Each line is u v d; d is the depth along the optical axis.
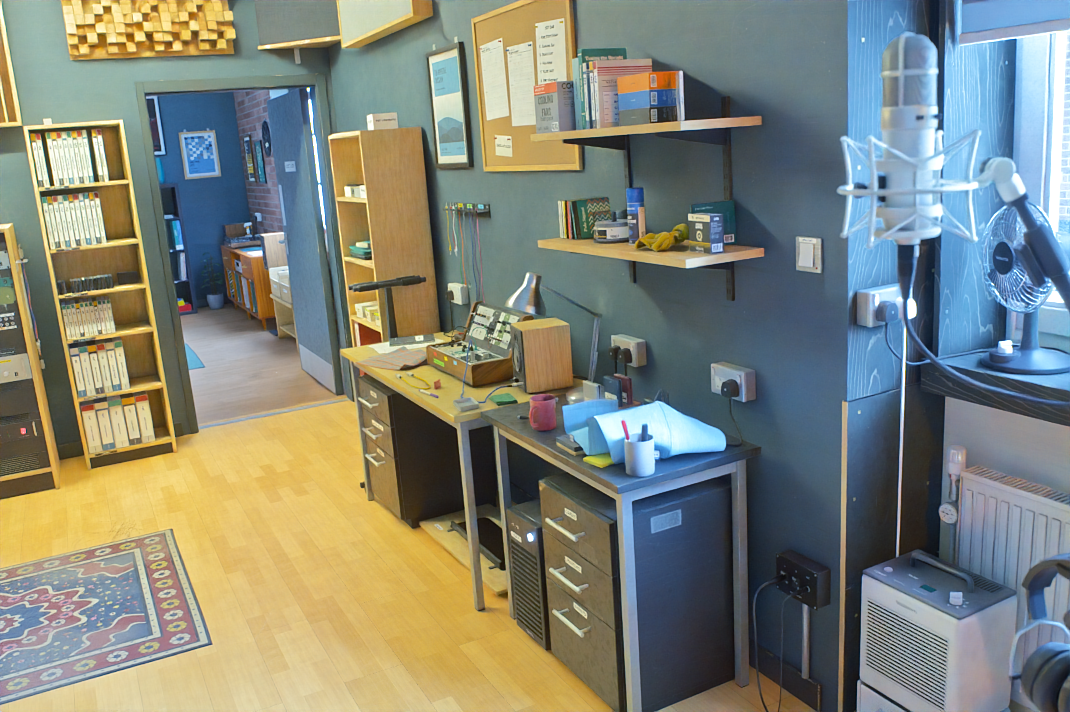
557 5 3.121
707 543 2.564
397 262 4.477
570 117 2.775
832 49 2.096
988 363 2.173
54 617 3.389
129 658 3.065
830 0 2.075
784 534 2.546
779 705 2.453
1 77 4.821
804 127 2.218
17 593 3.608
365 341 4.955
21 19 4.853
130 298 5.332
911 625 2.158
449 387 3.397
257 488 4.621
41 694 2.888
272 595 3.464
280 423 5.741
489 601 3.300
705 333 2.716
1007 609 2.107
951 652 2.065
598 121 2.600
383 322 4.497
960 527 2.328
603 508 2.488
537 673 2.826
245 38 5.401
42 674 2.997
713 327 2.676
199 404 6.349
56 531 4.240
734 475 2.526
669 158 2.725
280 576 3.619
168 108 10.216
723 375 2.601
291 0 5.312
